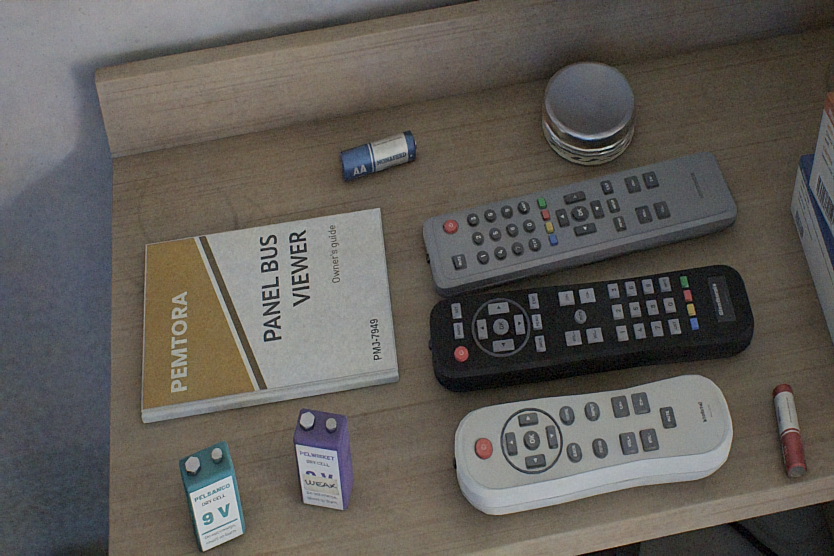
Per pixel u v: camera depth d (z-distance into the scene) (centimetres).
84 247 90.6
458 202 79.9
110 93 80.3
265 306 75.1
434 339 71.5
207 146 83.6
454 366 70.3
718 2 84.5
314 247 77.5
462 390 71.1
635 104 84.0
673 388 68.5
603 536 67.2
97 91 80.1
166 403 71.5
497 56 83.9
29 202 87.4
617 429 67.2
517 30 82.9
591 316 71.9
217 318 74.7
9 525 106.8
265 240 78.0
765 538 108.7
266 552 66.7
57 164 85.9
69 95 82.9
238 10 81.3
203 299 75.6
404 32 81.5
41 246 89.8
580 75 82.9
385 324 74.0
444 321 72.1
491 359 70.5
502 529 66.9
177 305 75.4
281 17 82.2
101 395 99.6
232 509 65.7
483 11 81.9
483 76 84.7
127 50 81.6
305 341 73.5
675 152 81.5
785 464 67.7
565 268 75.7
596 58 85.4
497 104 84.6
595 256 75.5
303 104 83.4
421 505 67.9
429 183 80.9
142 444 70.8
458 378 70.3
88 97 83.2
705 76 85.2
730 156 81.1
